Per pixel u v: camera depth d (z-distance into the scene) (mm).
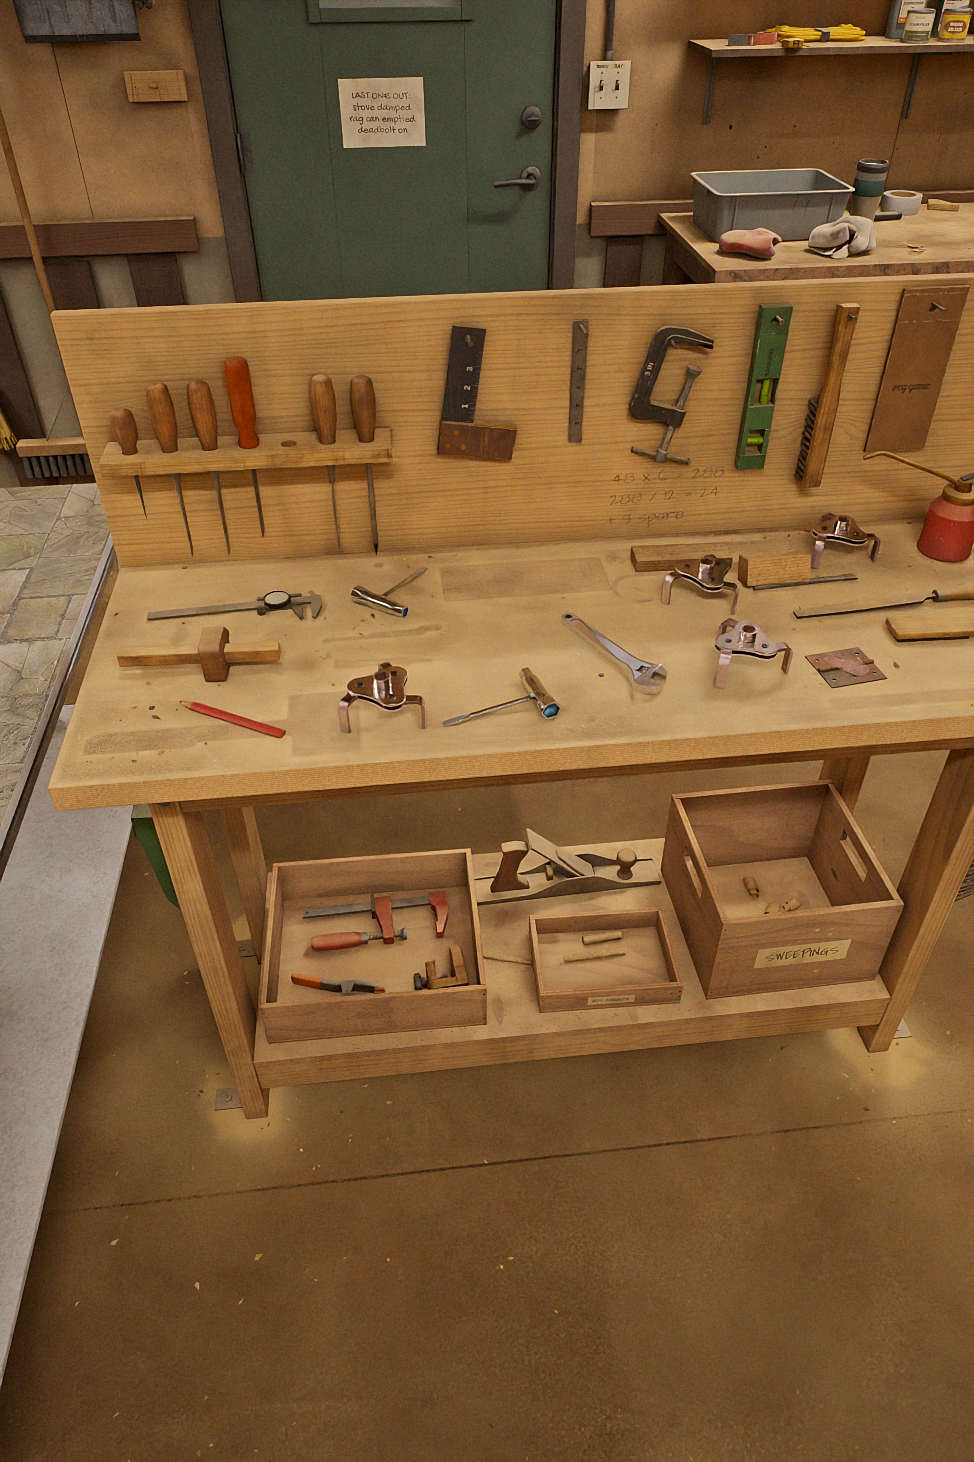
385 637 1326
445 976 1688
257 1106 1695
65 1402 1397
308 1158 1666
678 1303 1490
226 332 1275
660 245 3189
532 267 3192
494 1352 1441
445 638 1323
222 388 1319
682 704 1212
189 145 2872
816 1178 1633
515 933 1811
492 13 2757
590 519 1504
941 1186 1622
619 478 1466
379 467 1414
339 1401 1396
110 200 2938
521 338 1321
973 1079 1768
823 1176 1636
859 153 3082
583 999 1666
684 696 1224
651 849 1969
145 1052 1821
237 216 2986
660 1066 1792
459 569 1459
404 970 1743
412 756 1142
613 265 3193
